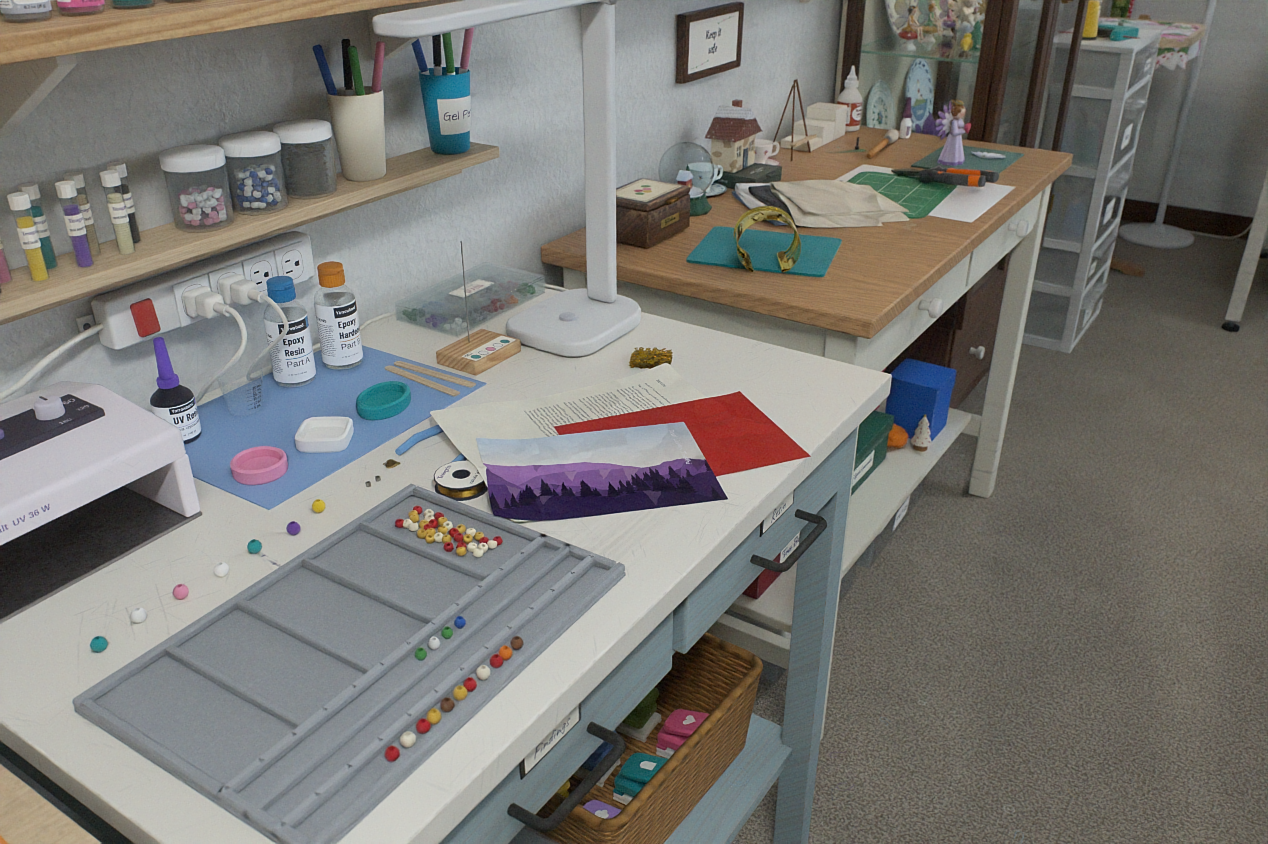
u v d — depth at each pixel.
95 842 0.617
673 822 1.270
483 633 0.776
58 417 0.870
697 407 1.099
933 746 1.704
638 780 1.290
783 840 1.495
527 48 1.444
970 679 1.842
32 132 0.928
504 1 1.006
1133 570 2.120
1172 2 3.779
